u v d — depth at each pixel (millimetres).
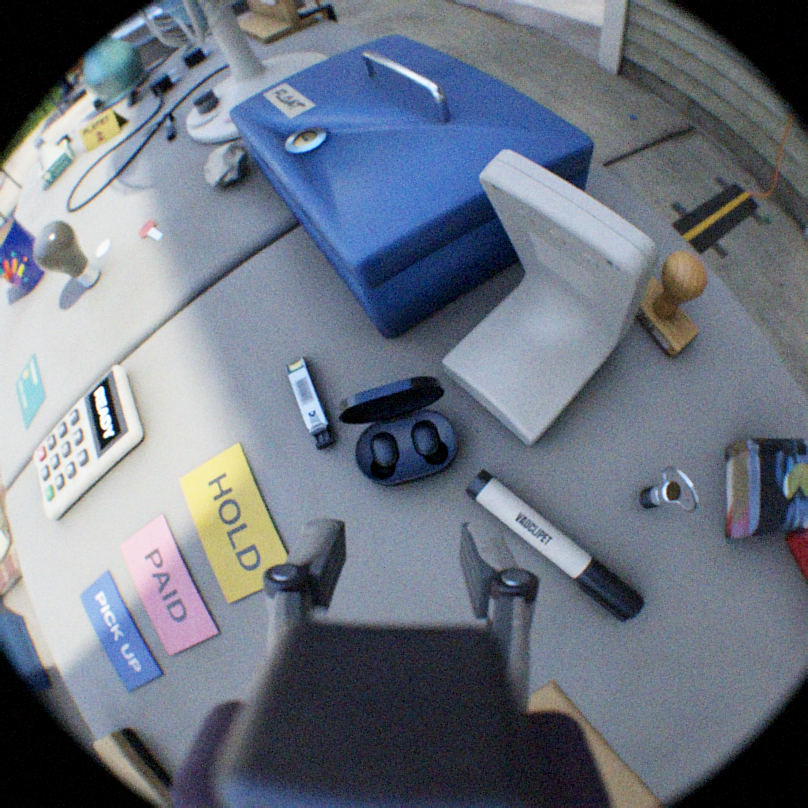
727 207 1112
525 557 255
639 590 236
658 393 271
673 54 1039
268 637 82
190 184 406
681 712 199
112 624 270
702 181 1168
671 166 1200
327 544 122
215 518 286
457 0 1826
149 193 420
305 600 100
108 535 297
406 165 237
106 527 299
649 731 199
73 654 267
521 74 1440
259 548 276
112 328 360
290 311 329
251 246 360
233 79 404
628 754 196
